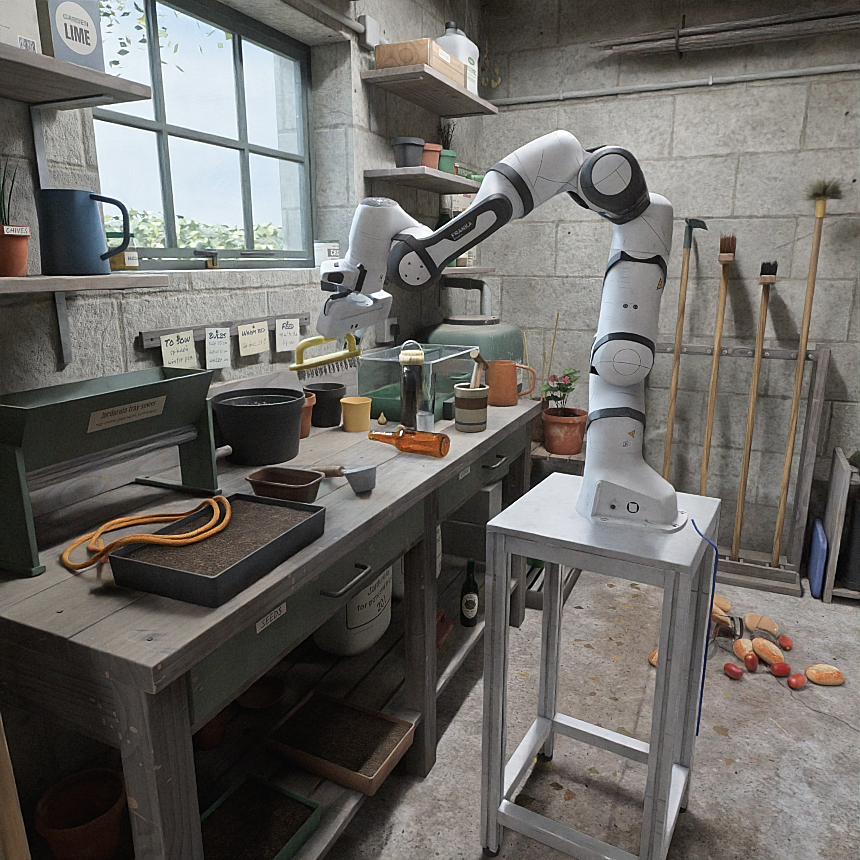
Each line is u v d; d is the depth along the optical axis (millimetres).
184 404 1295
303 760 1517
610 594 2746
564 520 1362
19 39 1029
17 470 1002
